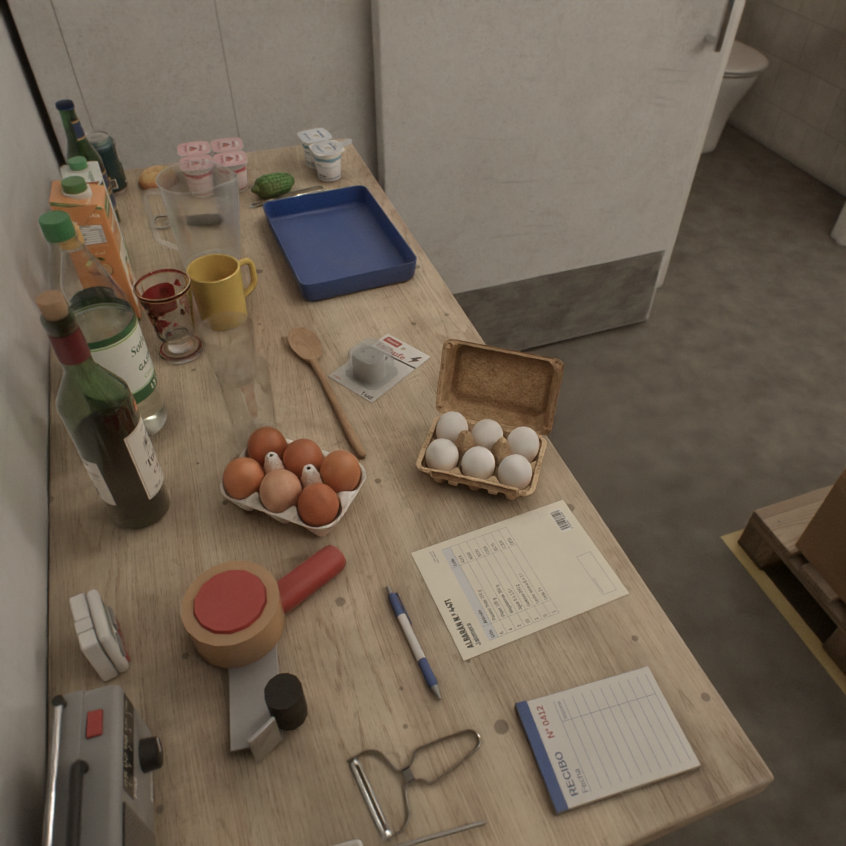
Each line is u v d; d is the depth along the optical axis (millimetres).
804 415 2315
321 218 1397
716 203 3298
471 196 2005
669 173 2197
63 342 691
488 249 2152
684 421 2289
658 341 2576
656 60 1918
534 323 2434
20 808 604
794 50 3428
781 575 1886
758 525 1854
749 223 3173
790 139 3574
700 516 2021
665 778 675
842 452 2201
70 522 879
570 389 2390
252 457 884
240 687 722
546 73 1833
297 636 775
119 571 830
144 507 850
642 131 2057
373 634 778
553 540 866
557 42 1787
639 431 2255
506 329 2406
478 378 972
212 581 749
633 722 705
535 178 2038
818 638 1759
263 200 1450
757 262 2951
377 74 1710
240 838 637
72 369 715
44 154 1517
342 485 854
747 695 1656
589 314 2499
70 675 741
